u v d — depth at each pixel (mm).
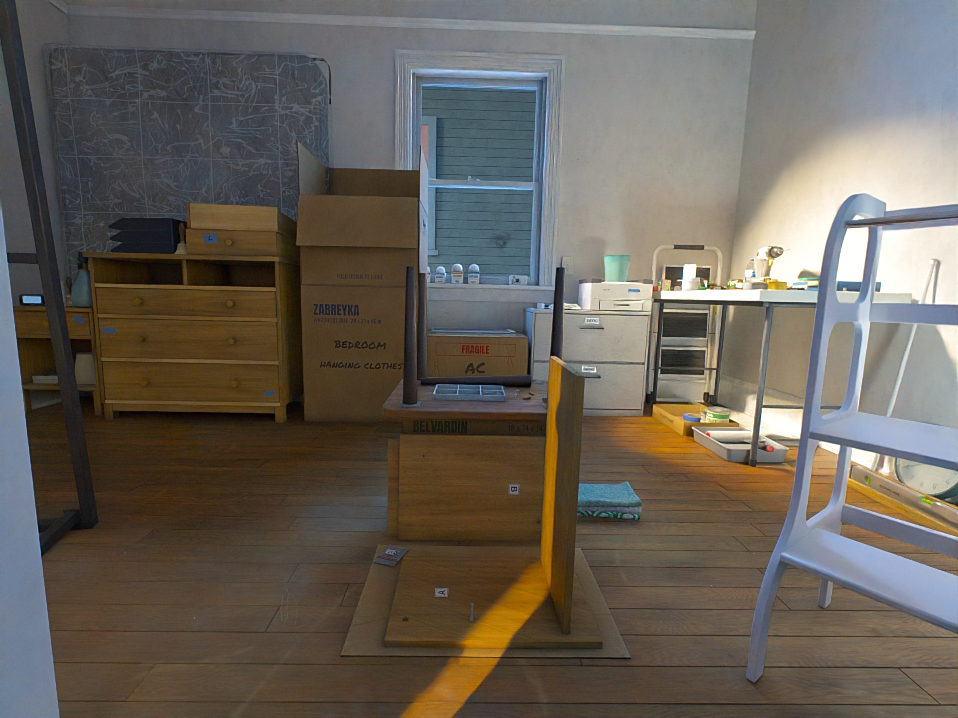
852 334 2144
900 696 839
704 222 3090
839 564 824
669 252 3113
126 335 2401
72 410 1266
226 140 2732
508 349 2678
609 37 2920
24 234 2597
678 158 3029
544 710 793
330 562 1213
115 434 2223
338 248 2389
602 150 3014
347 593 1090
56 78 2669
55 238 2794
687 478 1841
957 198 1698
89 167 2738
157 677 842
